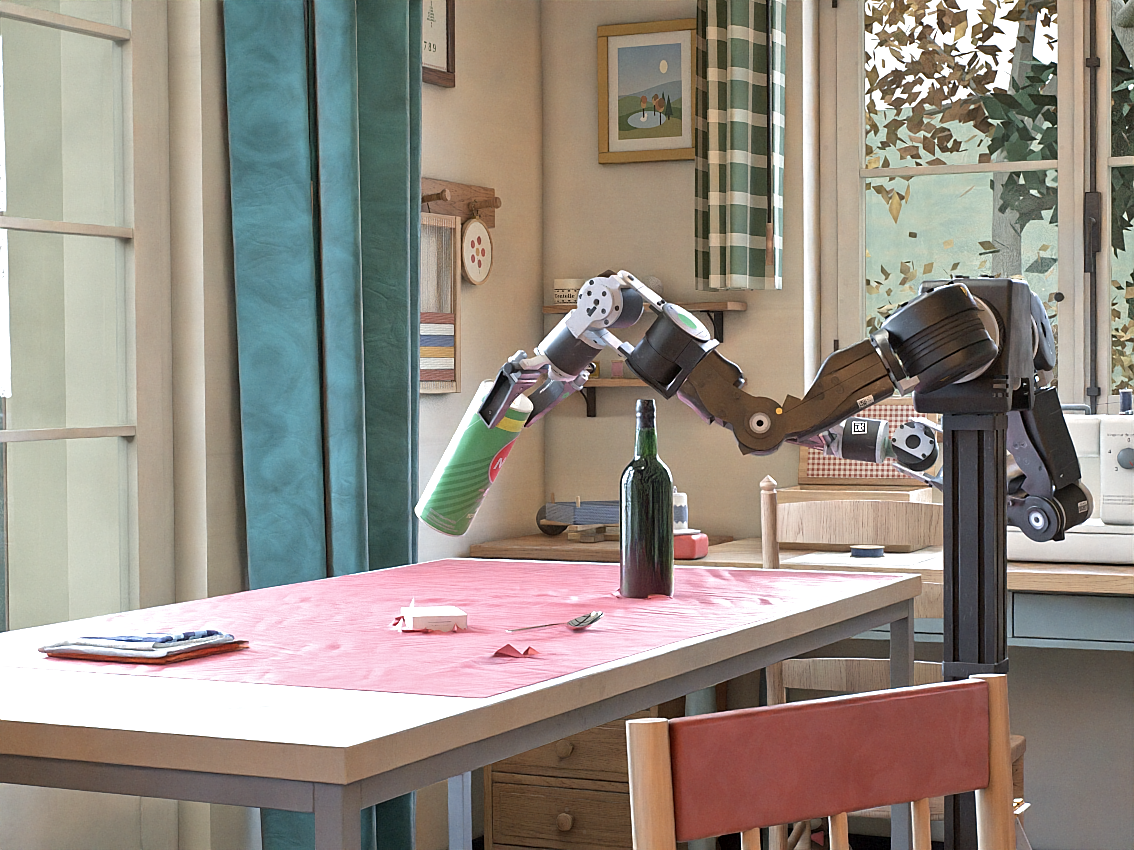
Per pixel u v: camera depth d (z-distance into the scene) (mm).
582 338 2423
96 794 3725
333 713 2150
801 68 4866
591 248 5098
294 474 3848
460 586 3389
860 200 4931
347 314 3798
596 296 2402
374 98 3918
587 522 4739
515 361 2420
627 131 5033
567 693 2363
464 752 2176
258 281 3860
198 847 3937
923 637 4198
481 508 4872
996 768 1480
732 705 4978
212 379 3926
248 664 2508
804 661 3736
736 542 4766
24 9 3550
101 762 2079
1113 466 4145
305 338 3835
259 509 3867
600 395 5099
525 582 3444
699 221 4853
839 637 3202
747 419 2360
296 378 3843
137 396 3823
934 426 2758
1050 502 2647
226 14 3863
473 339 4834
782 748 1362
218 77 3939
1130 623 4029
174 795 2054
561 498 5149
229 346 3974
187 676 2414
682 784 1314
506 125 4976
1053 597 4088
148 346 3851
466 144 4801
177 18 3907
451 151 4738
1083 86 4690
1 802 3504
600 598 3174
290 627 2866
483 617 2963
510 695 2259
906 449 2795
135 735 2059
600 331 2438
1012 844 1482
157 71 3873
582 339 2424
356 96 3784
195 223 3902
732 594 3237
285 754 1985
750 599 3165
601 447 5101
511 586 3383
